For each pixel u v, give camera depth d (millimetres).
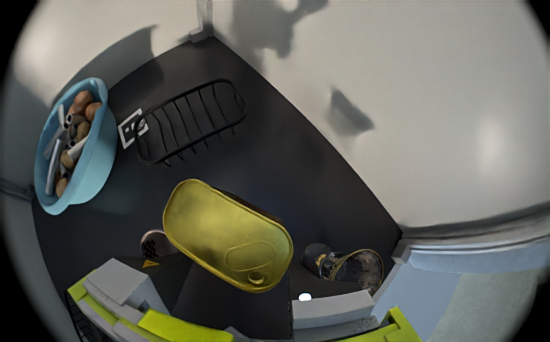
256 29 306
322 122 364
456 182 173
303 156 358
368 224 338
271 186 322
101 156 188
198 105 345
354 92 252
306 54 270
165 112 299
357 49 195
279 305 243
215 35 438
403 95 187
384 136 258
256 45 346
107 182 234
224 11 324
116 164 254
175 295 72
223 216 109
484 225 133
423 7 86
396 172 278
